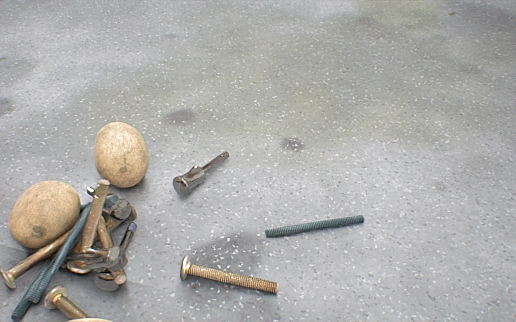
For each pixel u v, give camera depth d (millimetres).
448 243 445
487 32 714
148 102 588
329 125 561
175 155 524
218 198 481
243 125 560
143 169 469
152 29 710
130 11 748
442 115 577
